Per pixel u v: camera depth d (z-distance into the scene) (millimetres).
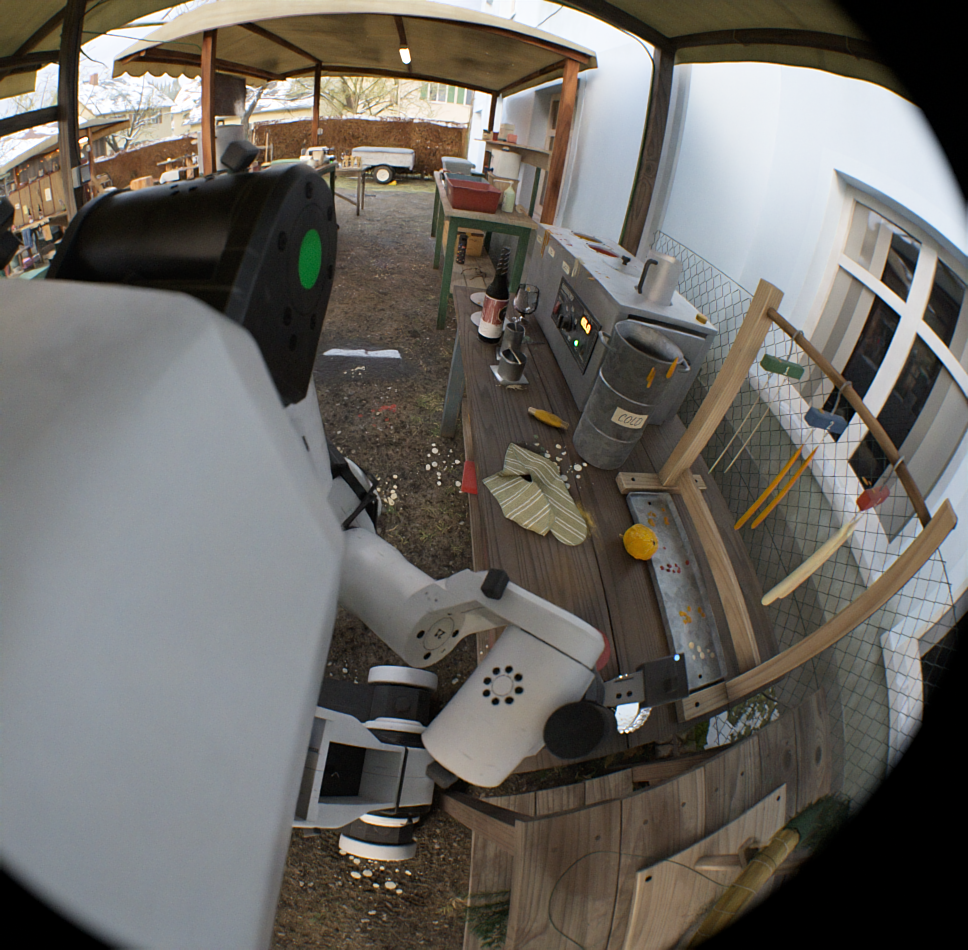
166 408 58
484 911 325
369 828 542
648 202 1136
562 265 1027
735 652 405
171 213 138
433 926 344
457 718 181
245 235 128
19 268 4077
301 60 2913
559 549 634
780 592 328
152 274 144
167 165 7972
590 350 844
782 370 399
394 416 1962
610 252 1088
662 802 217
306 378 206
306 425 268
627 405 670
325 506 93
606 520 682
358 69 3232
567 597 563
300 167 146
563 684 175
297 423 258
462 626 277
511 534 656
